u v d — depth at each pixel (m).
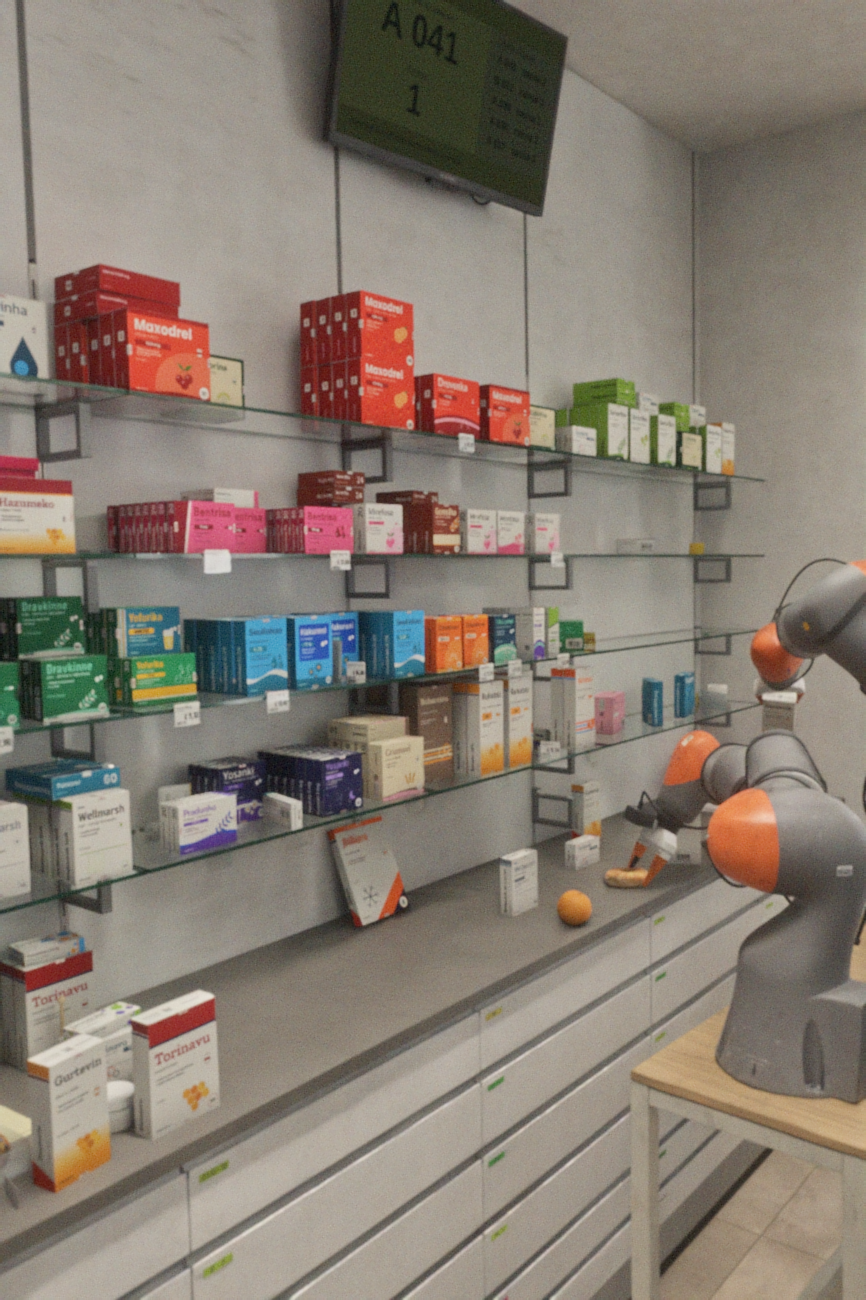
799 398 3.359
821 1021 1.622
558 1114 2.104
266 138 2.065
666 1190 2.485
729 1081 1.665
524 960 2.008
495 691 2.340
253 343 2.055
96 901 1.717
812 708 3.403
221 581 2.013
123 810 1.596
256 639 1.802
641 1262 1.721
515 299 2.724
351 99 2.126
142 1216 1.341
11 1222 1.219
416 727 2.217
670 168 3.352
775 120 3.252
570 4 2.562
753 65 2.893
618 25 2.665
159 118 1.873
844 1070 1.599
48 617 1.574
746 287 3.439
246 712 2.070
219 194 1.981
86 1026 1.549
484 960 2.012
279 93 2.087
